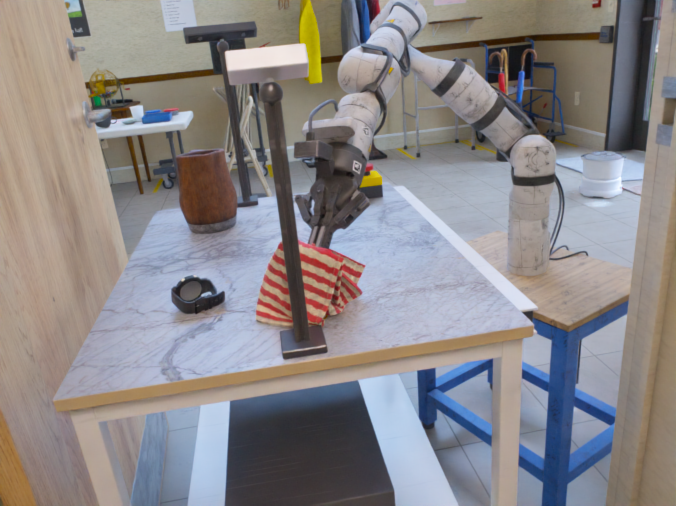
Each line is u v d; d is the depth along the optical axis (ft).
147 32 16.253
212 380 2.339
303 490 3.289
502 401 2.633
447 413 5.080
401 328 2.547
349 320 2.665
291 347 2.405
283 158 2.149
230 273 3.360
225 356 2.463
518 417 2.681
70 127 3.937
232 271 3.387
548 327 3.795
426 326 2.542
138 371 2.415
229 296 3.051
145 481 4.444
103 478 2.475
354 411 3.932
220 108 17.318
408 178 14.699
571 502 4.490
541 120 18.358
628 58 14.384
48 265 3.070
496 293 2.783
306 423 3.860
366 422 3.809
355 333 2.544
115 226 4.838
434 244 3.487
